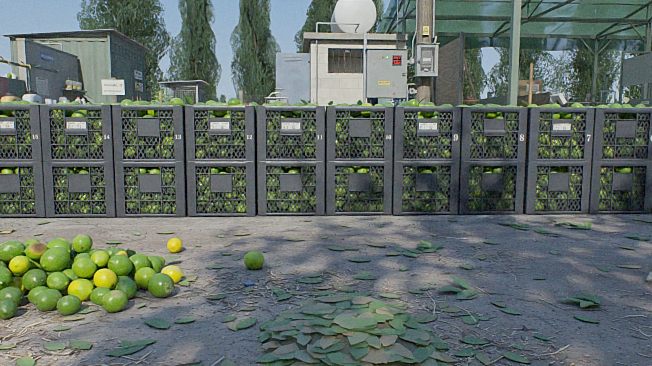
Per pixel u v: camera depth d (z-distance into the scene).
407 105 2.657
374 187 2.683
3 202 2.562
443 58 8.537
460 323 1.196
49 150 2.533
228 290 1.440
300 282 1.515
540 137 2.672
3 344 1.072
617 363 0.993
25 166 2.542
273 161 2.611
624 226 2.397
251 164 2.596
